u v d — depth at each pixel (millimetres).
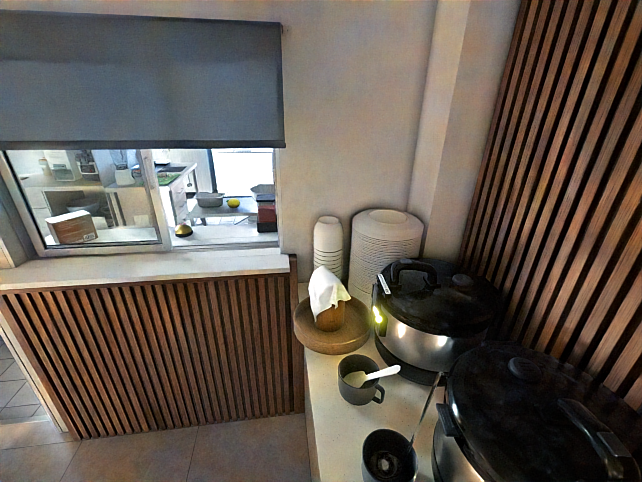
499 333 1004
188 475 1472
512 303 941
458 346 823
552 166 782
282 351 1536
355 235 1176
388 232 1080
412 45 1066
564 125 744
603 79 656
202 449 1580
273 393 1674
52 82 921
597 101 675
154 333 1379
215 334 1449
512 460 479
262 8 961
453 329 788
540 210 835
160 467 1501
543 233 818
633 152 603
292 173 1205
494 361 658
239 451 1574
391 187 1291
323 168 1214
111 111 975
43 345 1336
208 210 1735
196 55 938
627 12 603
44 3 885
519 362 636
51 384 1425
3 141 966
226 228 1607
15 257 1218
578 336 750
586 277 723
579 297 727
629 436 515
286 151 1165
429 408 868
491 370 635
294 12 977
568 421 526
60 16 855
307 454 1566
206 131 1037
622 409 561
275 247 1413
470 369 638
